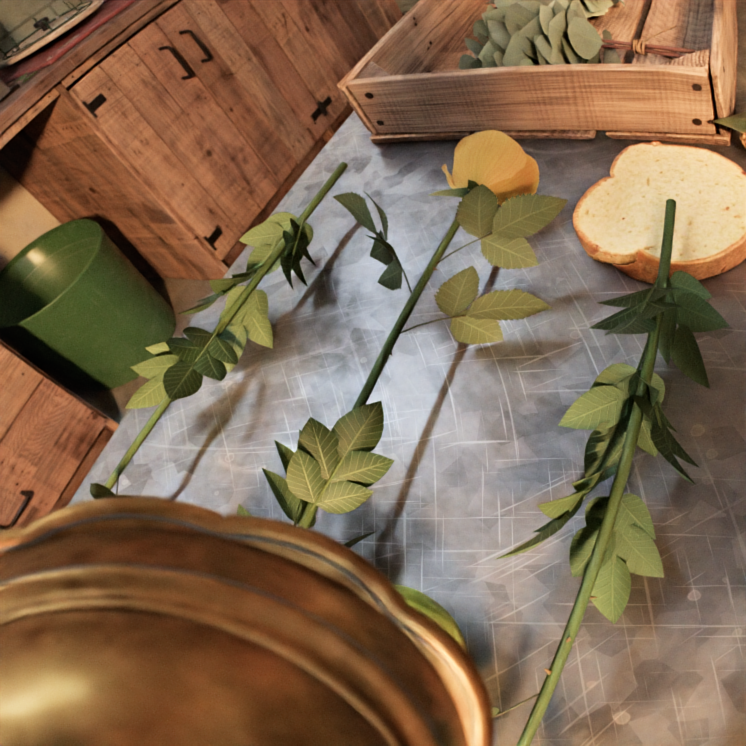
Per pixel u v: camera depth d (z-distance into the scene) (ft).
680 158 1.360
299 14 6.546
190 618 0.243
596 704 0.868
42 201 6.649
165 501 0.319
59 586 0.250
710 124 1.389
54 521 0.306
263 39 6.232
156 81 5.358
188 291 6.951
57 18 5.388
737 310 1.170
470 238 1.546
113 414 6.236
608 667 0.897
